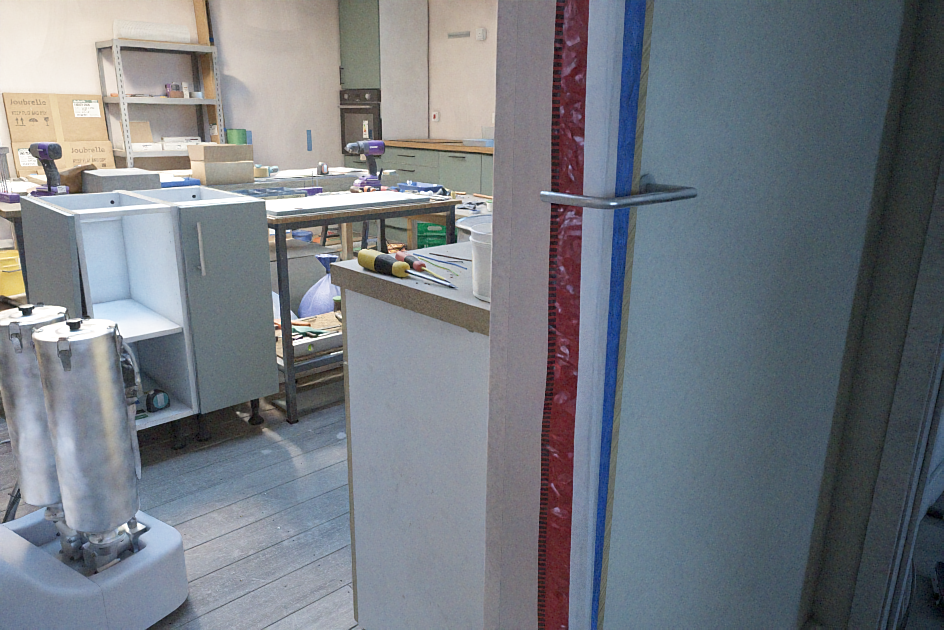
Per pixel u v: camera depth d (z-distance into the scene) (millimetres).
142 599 1563
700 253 821
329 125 6532
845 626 1466
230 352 2426
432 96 6489
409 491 1199
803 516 1325
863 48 1032
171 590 1628
